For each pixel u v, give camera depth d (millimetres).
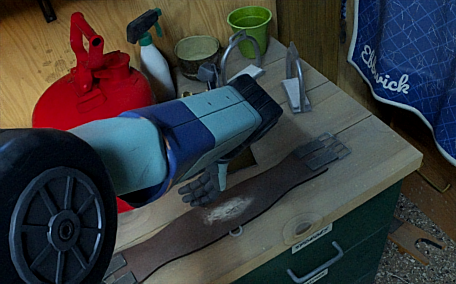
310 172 825
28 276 177
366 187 798
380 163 834
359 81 1638
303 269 917
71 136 210
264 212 787
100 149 250
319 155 853
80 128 296
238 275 733
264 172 842
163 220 801
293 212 779
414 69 857
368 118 928
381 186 817
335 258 880
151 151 295
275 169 841
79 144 213
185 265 727
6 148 176
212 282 701
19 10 863
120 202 804
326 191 803
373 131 898
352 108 957
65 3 908
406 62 856
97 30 986
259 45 1105
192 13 1091
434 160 1459
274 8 1216
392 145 864
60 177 198
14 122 1011
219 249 742
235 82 530
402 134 1564
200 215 784
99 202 222
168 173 318
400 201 1767
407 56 845
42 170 190
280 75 1074
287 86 1013
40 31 915
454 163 806
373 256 1114
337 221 856
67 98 744
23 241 177
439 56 790
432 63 816
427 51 811
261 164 871
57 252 195
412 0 759
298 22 1153
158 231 784
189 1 1066
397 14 796
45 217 189
